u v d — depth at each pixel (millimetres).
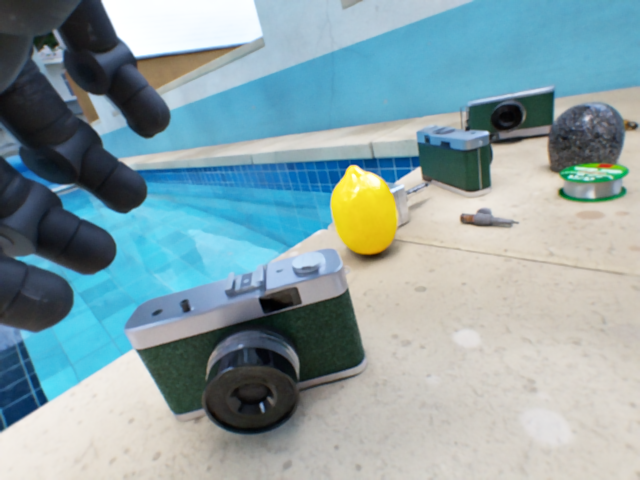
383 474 141
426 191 432
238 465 159
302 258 180
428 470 138
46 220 117
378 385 181
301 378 187
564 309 198
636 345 166
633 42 665
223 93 1658
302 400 184
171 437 183
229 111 1690
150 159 2149
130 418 202
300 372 185
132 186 138
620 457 126
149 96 133
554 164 382
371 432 158
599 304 195
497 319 204
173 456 172
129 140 2875
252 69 1440
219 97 1696
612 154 347
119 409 211
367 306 246
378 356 200
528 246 266
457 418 155
